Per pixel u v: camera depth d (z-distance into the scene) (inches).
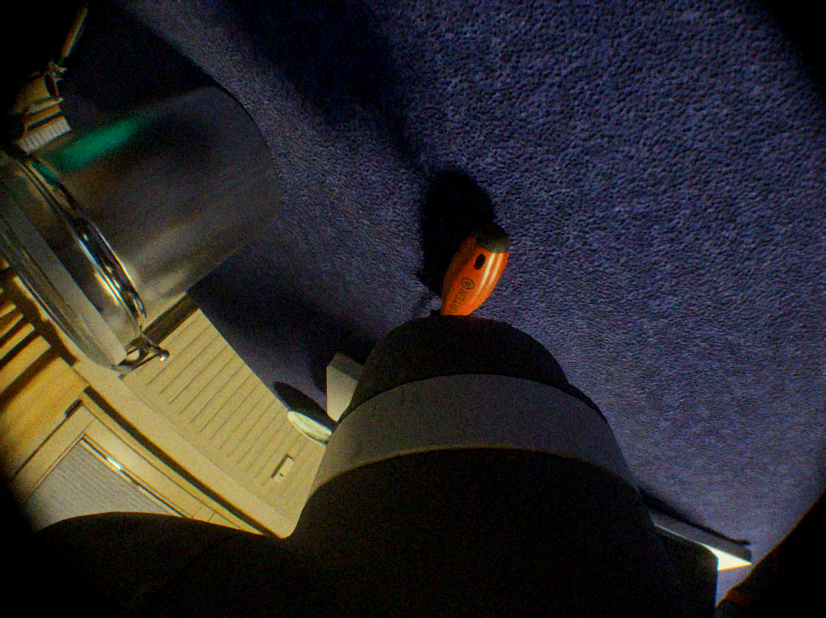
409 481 1.99
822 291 4.68
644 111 4.58
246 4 5.87
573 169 5.49
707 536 10.66
